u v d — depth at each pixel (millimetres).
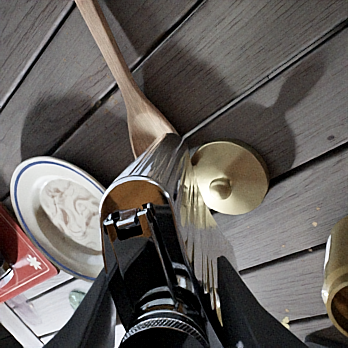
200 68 304
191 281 102
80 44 344
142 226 94
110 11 314
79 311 90
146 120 337
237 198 337
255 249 372
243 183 326
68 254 501
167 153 140
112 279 103
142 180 96
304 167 312
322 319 379
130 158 386
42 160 417
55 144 427
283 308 395
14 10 356
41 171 433
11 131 448
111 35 313
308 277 360
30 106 413
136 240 95
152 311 94
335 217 316
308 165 310
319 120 282
